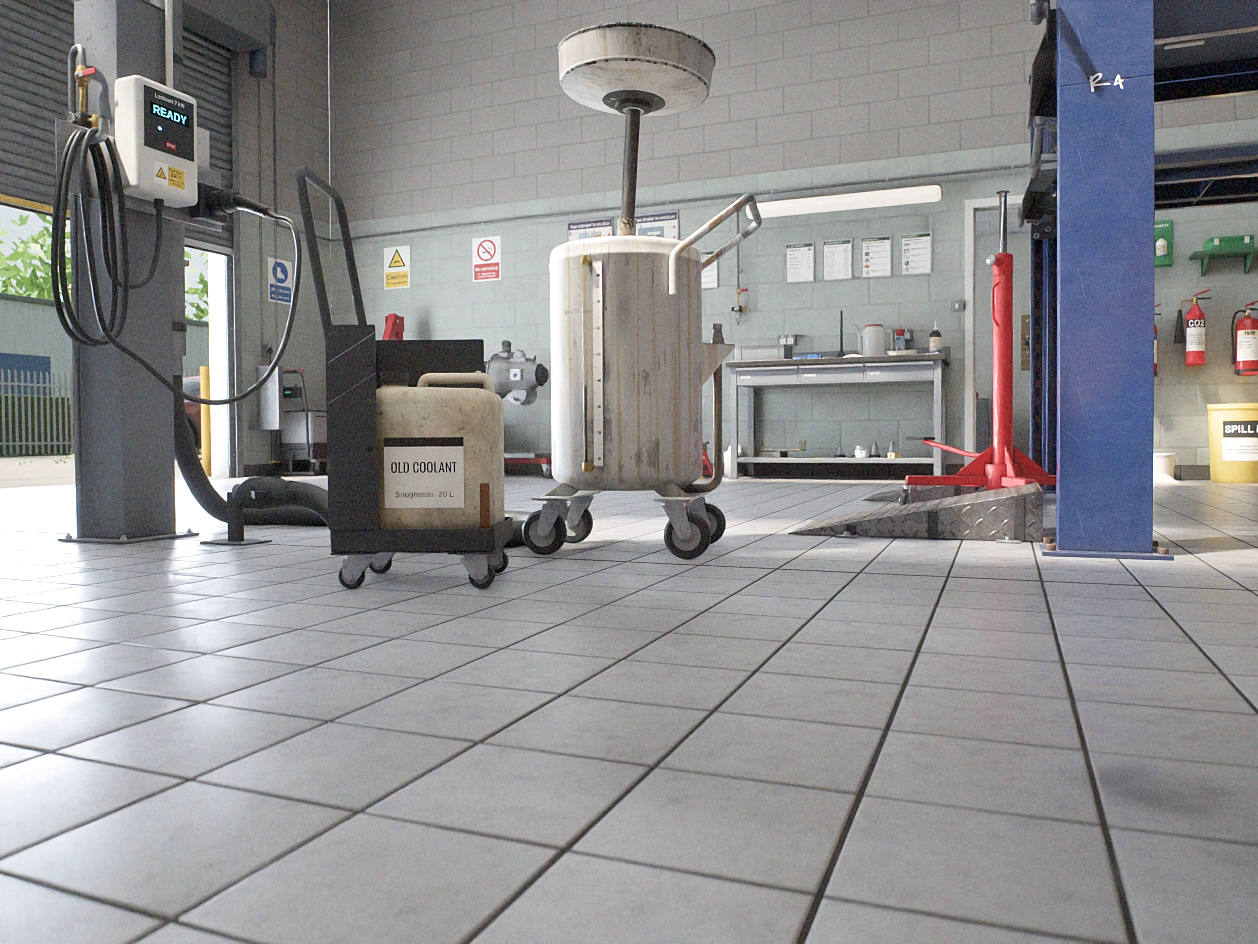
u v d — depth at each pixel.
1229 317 6.246
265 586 2.012
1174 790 0.814
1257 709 1.056
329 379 1.917
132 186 2.808
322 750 0.941
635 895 0.639
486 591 1.927
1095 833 0.728
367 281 8.947
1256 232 6.168
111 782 0.852
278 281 8.447
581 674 1.243
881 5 7.052
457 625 1.575
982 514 2.784
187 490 5.946
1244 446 5.873
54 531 3.261
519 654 1.361
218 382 7.932
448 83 8.538
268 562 2.401
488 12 8.356
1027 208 4.630
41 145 6.260
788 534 3.017
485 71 8.385
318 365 8.958
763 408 7.499
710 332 7.651
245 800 0.810
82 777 0.864
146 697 1.137
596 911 0.617
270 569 2.273
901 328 7.071
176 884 0.654
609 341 2.400
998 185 6.777
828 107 7.229
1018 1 6.685
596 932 0.591
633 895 0.639
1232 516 3.536
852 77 7.153
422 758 0.917
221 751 0.939
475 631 1.525
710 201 7.617
